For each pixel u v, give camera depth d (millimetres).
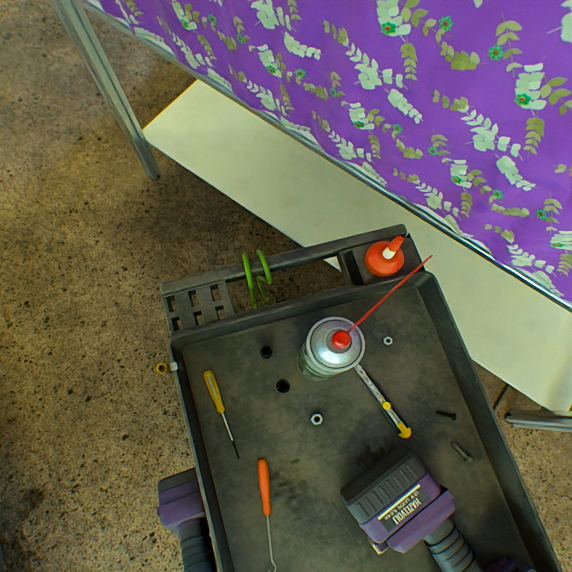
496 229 632
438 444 637
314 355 469
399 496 543
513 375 1264
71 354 1465
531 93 427
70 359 1460
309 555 588
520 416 1361
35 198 1633
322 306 676
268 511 593
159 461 1376
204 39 677
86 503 1332
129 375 1452
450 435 641
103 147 1709
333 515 603
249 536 592
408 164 620
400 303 699
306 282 1571
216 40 664
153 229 1612
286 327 681
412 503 541
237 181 1422
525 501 569
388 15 445
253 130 1483
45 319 1498
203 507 586
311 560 586
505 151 506
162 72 1827
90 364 1458
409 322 690
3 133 1711
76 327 1493
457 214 655
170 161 1701
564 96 410
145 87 1801
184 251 1591
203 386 649
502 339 1295
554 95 415
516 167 508
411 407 651
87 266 1560
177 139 1461
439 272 1352
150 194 1655
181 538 580
